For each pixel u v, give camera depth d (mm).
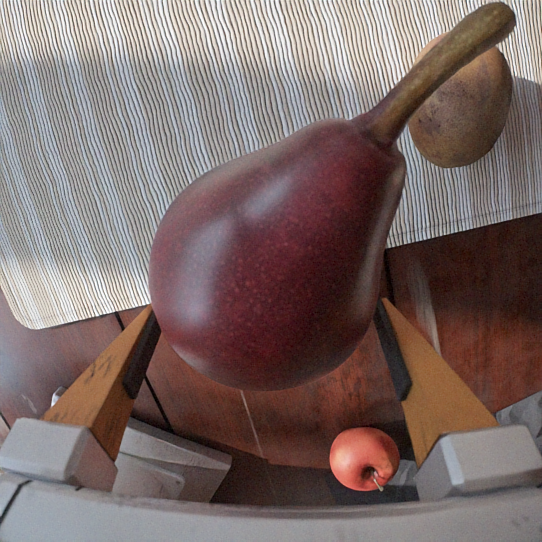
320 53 222
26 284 290
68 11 216
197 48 224
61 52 226
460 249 267
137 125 244
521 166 237
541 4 194
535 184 240
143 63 229
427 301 283
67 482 55
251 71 228
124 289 286
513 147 232
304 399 319
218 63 228
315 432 332
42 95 237
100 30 221
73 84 234
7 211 269
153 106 239
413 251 270
